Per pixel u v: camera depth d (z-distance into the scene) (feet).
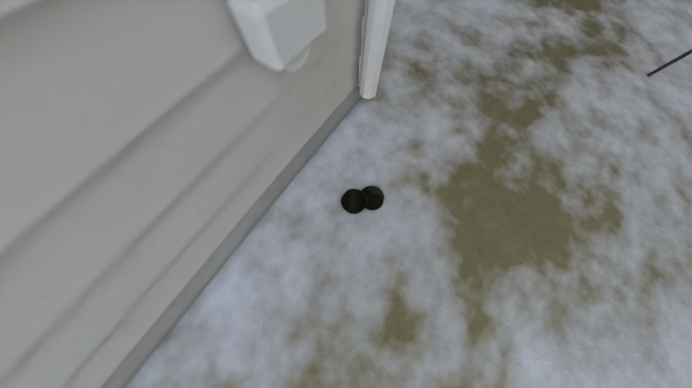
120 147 0.690
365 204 2.235
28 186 0.549
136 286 1.109
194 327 1.786
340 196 2.291
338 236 2.145
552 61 3.339
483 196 2.410
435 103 2.833
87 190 0.693
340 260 2.067
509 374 1.824
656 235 2.396
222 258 1.875
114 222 0.821
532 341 1.927
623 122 2.992
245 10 0.691
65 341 0.914
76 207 0.689
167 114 0.791
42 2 0.429
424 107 2.794
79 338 0.967
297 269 2.011
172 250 1.206
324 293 1.956
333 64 1.642
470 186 2.441
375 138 2.572
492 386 1.785
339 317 1.896
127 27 0.559
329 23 1.304
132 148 0.747
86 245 0.773
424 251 2.152
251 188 1.628
